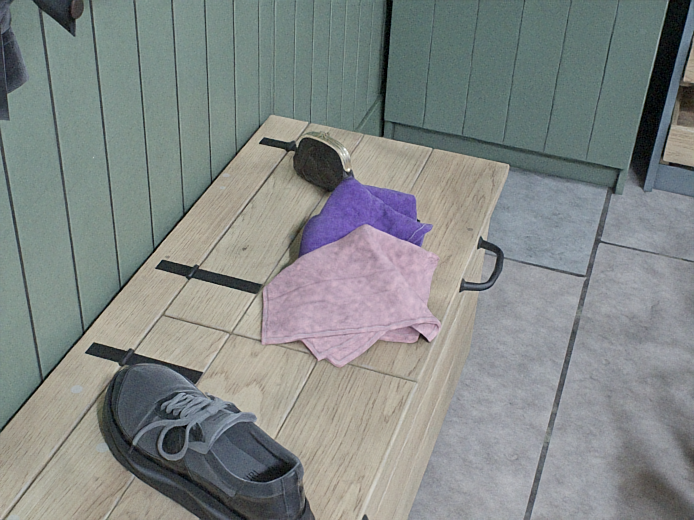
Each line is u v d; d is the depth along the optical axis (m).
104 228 1.343
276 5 1.754
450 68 2.438
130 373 1.168
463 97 2.469
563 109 2.403
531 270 2.240
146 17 1.322
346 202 1.438
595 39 2.287
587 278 2.231
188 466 1.069
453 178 1.654
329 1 2.026
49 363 1.284
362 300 1.330
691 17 2.256
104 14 1.220
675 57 2.447
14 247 1.149
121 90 1.302
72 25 0.841
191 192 1.588
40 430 1.177
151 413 1.118
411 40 2.430
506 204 2.446
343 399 1.241
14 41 0.870
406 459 1.456
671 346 2.061
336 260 1.365
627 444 1.840
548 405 1.909
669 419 1.896
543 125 2.442
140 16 1.306
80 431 1.179
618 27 2.256
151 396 1.140
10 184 1.115
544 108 2.417
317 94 2.088
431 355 1.327
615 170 2.496
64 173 1.217
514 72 2.392
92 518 1.082
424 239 1.515
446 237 1.521
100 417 1.198
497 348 2.030
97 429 1.183
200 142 1.578
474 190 1.628
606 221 2.411
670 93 2.365
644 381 1.975
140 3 1.298
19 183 1.129
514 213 2.417
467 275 1.646
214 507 1.057
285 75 1.877
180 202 1.557
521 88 2.408
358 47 2.300
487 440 1.830
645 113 2.847
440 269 1.458
